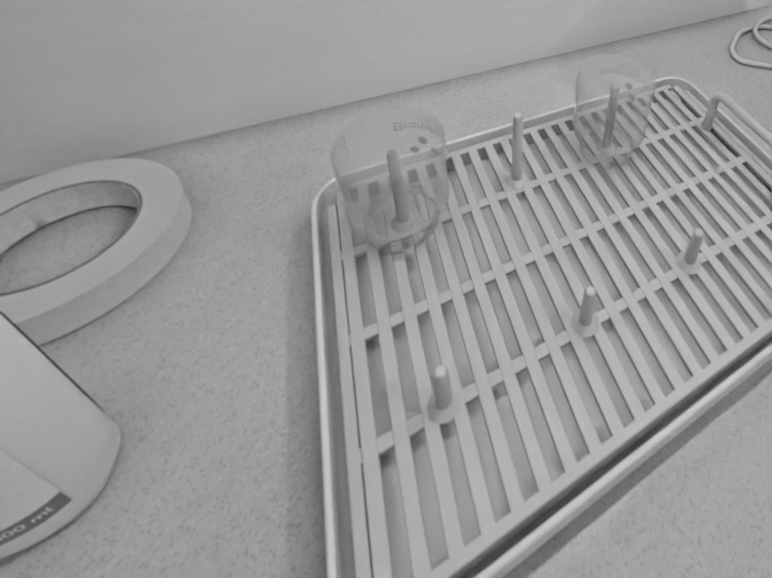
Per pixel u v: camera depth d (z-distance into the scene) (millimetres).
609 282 323
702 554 219
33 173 340
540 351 267
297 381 257
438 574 192
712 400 256
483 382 250
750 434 261
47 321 252
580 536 220
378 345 274
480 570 205
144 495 214
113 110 347
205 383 251
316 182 366
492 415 239
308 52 401
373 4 410
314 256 293
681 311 296
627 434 239
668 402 253
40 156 337
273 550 205
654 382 260
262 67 387
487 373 268
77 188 313
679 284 328
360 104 446
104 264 273
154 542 203
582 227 341
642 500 233
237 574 198
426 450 237
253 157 379
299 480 224
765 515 234
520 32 511
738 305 320
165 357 259
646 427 244
